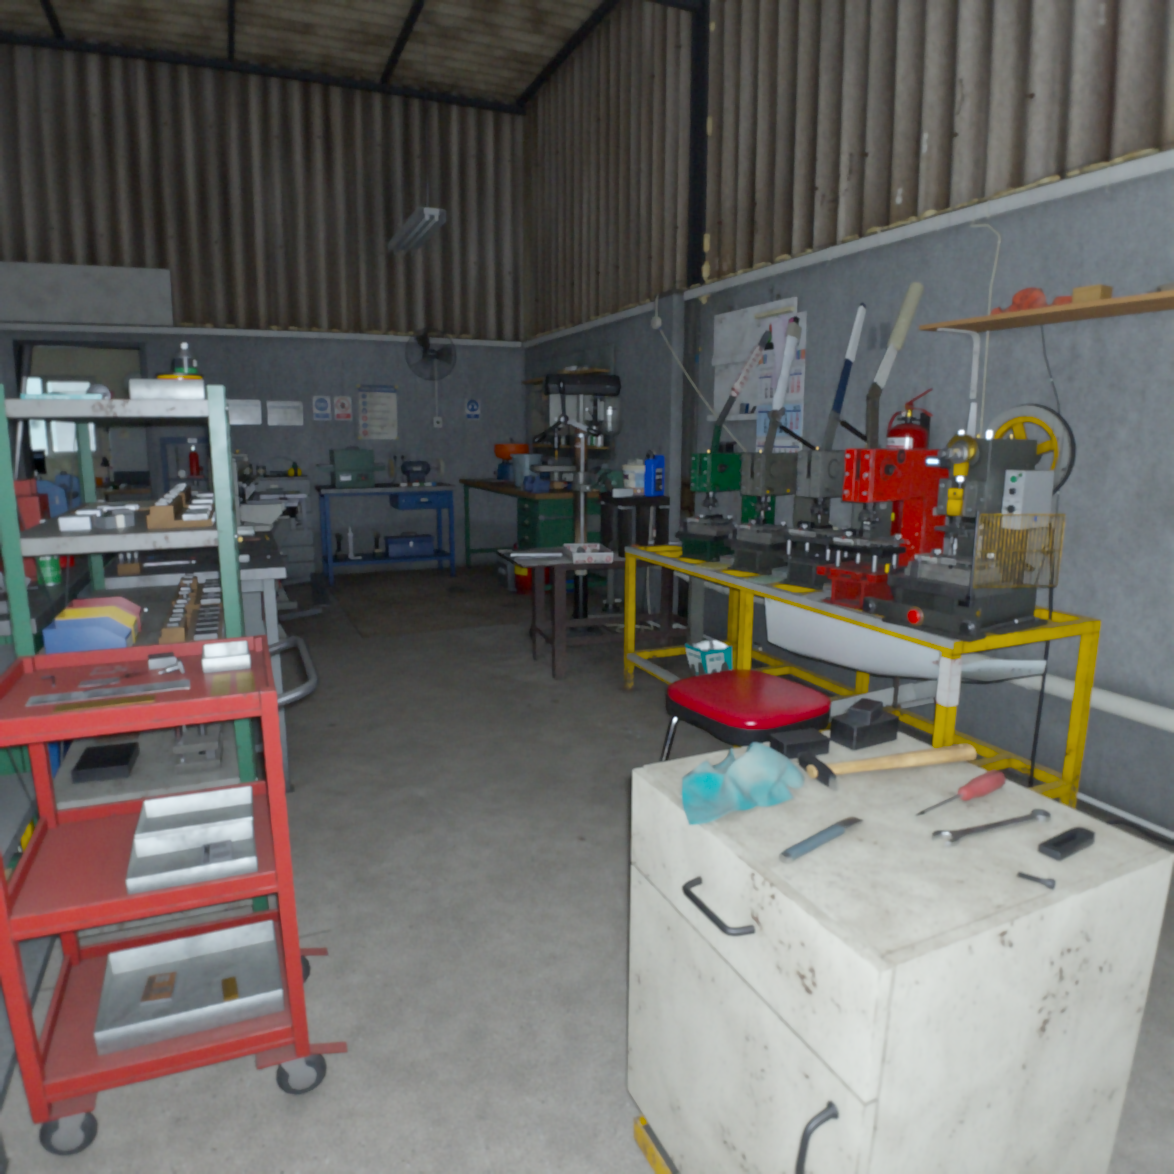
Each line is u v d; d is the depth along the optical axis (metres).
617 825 2.698
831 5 3.751
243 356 6.859
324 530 7.322
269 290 6.917
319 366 7.135
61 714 1.225
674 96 5.144
